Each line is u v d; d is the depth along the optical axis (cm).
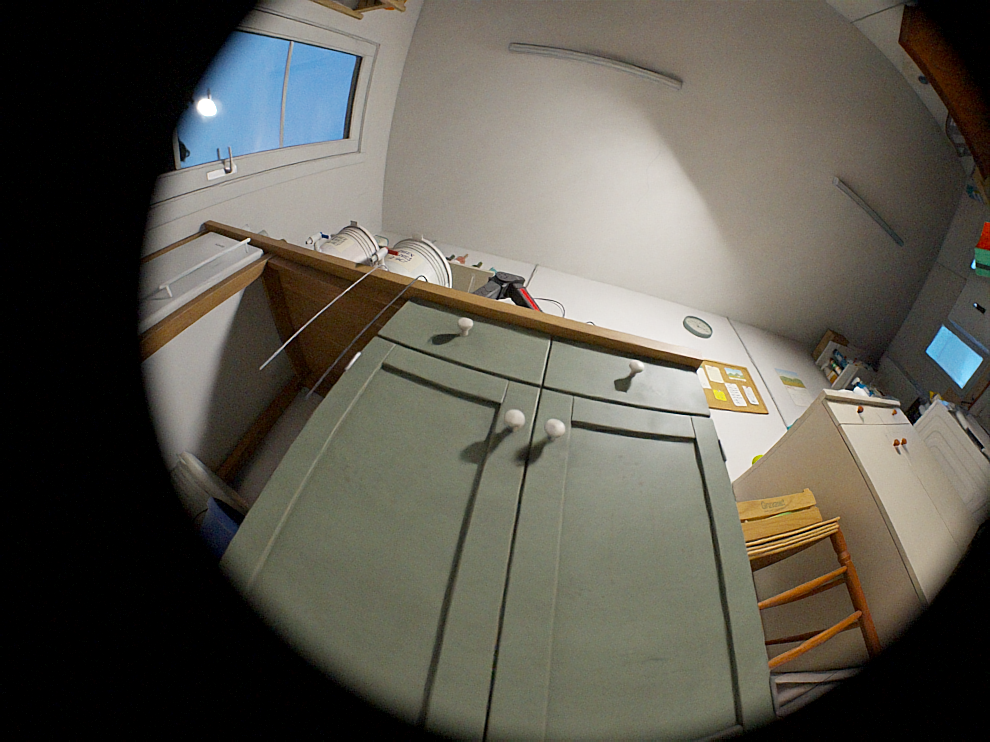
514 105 168.3
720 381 164.1
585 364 58.2
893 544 26.2
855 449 52.1
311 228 124.7
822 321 249.0
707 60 142.8
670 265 228.1
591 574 24.9
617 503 35.0
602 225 214.3
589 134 180.1
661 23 130.2
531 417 43.8
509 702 8.8
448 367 46.8
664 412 53.3
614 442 44.6
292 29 42.7
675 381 60.8
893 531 28.2
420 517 24.9
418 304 58.1
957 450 59.1
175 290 21.5
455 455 34.5
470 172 193.7
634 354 65.3
